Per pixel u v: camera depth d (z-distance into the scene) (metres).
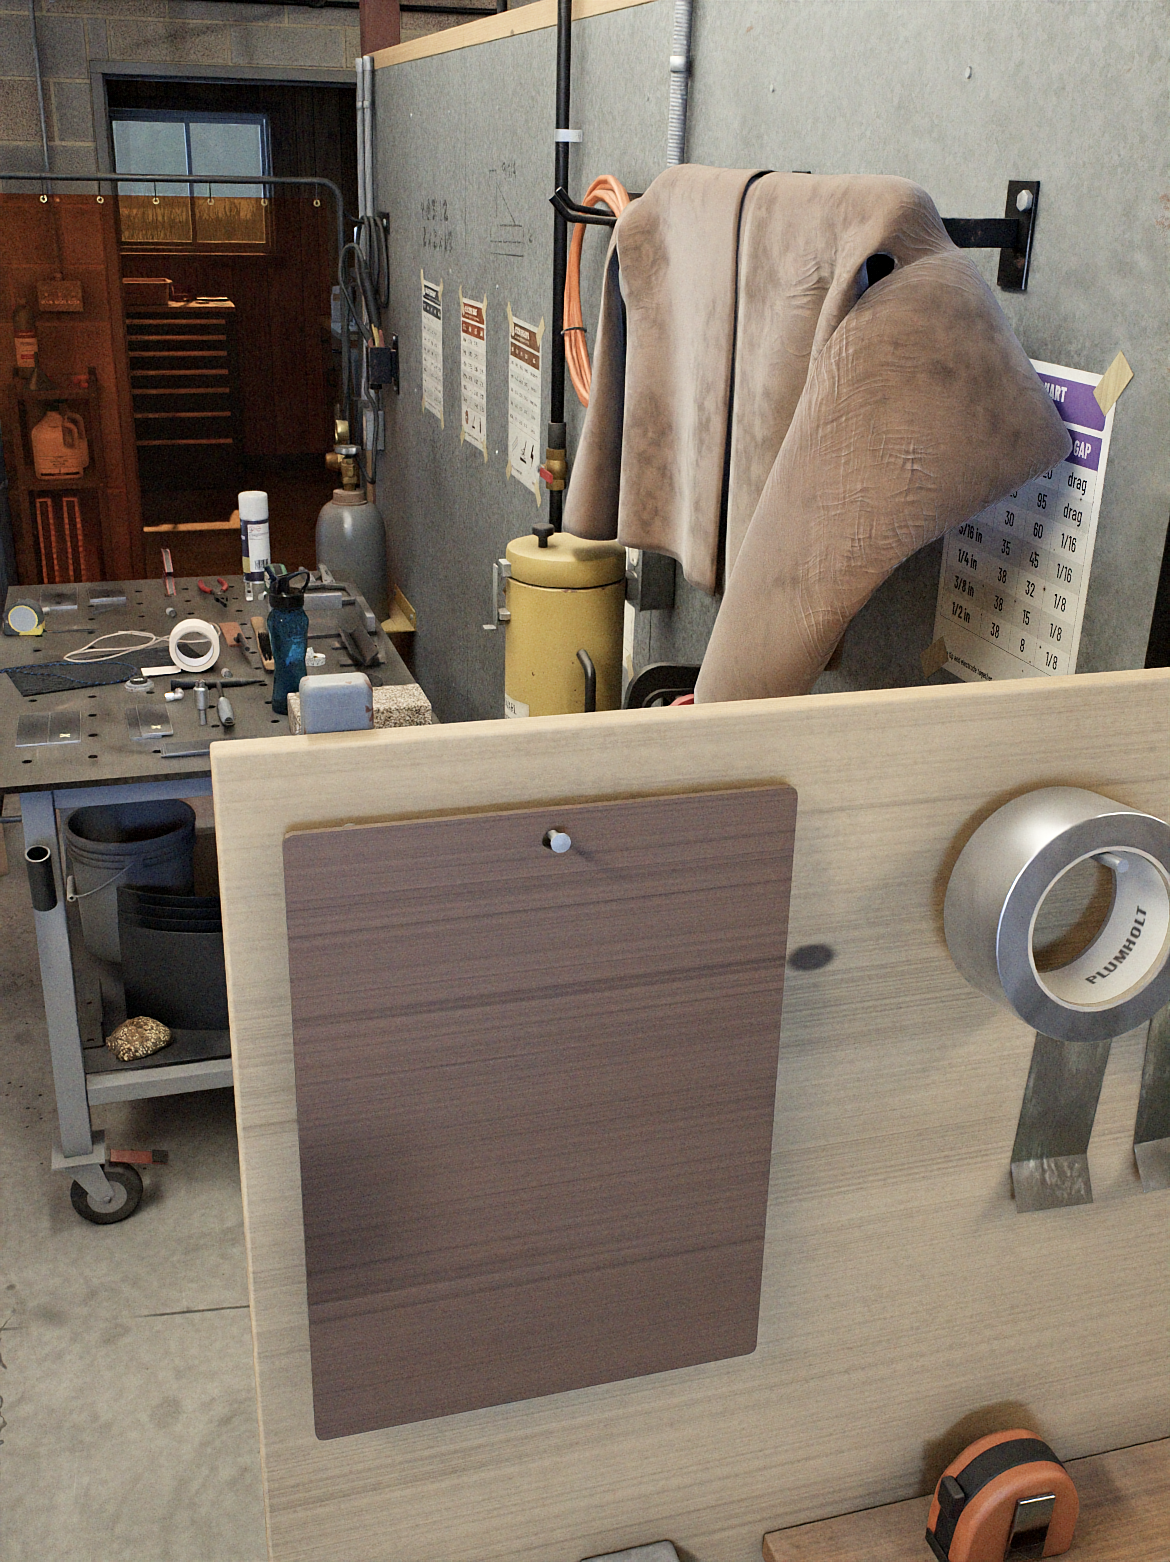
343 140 8.780
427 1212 0.716
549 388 2.537
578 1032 0.705
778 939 0.719
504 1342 0.757
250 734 2.620
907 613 1.437
